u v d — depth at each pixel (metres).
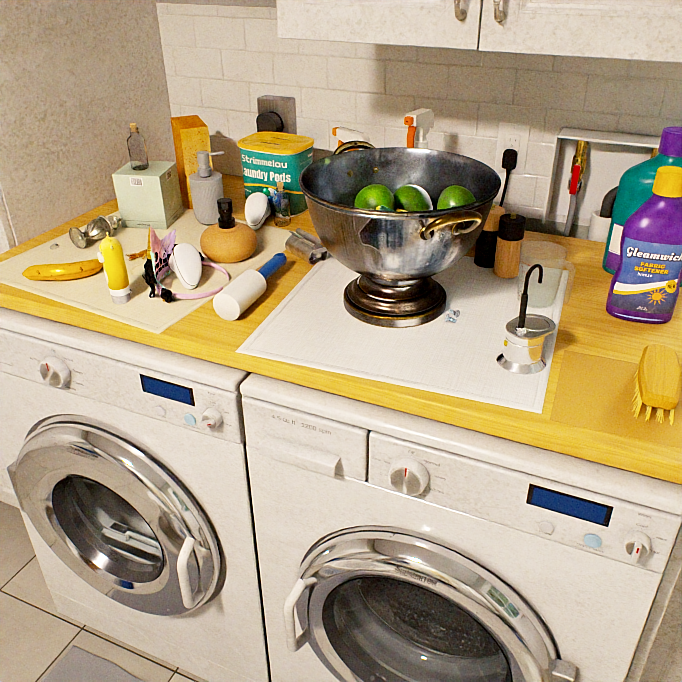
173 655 1.731
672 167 1.107
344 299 1.258
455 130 1.605
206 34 1.751
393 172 1.310
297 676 1.522
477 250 1.397
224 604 1.501
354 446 1.087
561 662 1.125
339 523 1.203
